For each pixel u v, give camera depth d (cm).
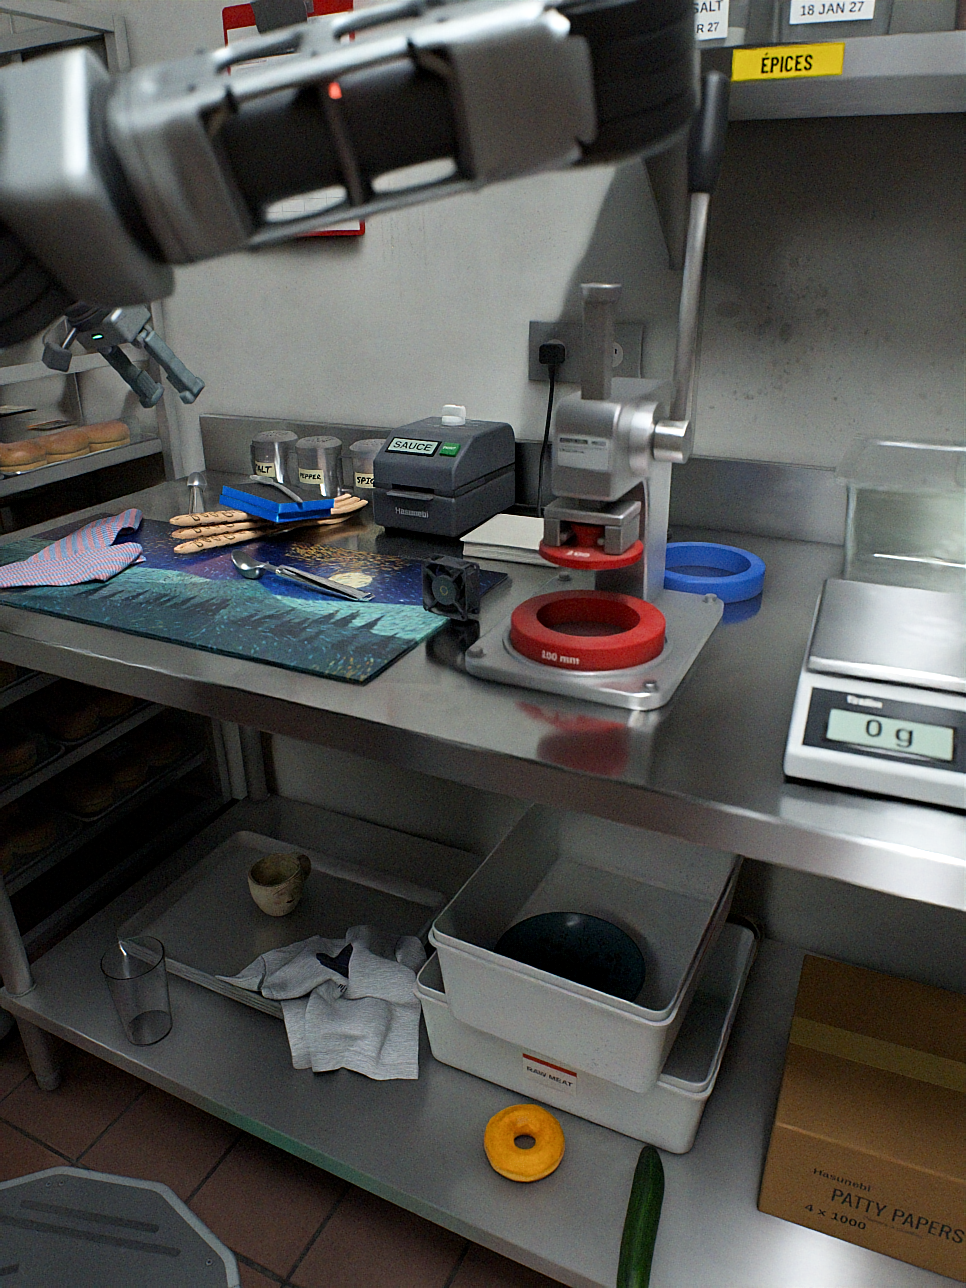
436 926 110.5
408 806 177.7
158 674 88.1
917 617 78.7
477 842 173.2
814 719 68.6
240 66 132.2
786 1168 101.5
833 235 109.5
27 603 103.7
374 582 108.5
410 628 95.6
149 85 39.9
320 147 41.6
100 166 40.3
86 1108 145.0
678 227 113.8
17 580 108.6
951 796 63.4
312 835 176.4
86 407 176.1
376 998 131.8
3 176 39.2
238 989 133.9
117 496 181.5
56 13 129.2
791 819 64.2
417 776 173.7
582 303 126.2
